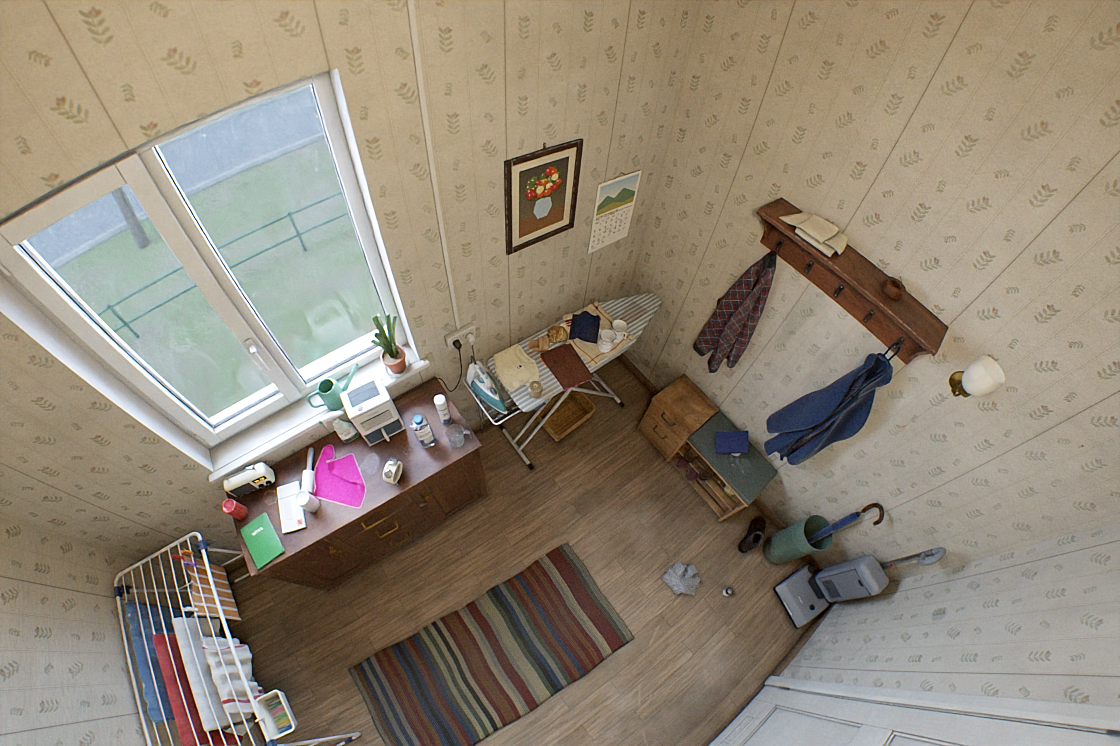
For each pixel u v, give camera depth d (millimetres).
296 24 741
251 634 1933
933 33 750
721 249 1904
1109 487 716
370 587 2177
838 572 1793
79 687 869
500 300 1982
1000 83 673
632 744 1677
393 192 1244
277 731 1159
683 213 2002
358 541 1854
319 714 1713
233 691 1117
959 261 985
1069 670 559
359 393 1705
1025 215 757
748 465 2197
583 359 2133
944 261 1031
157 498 1412
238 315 1279
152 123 685
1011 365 930
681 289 2283
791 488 2154
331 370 1811
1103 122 514
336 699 1775
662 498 2536
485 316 1999
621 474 2639
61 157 589
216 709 1113
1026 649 711
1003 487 1048
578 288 2329
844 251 1301
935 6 707
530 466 2643
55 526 1109
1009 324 901
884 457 1526
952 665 908
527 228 1724
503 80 1173
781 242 1576
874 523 1600
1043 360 832
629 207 2048
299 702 1739
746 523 2413
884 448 1513
